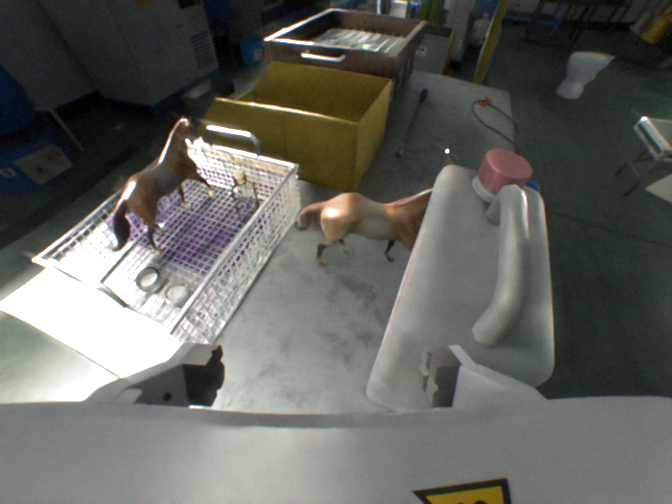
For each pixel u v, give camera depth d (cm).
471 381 9.3
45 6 199.6
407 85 91.9
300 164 56.3
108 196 179.8
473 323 17.2
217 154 62.7
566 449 5.1
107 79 230.9
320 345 38.9
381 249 49.2
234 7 331.2
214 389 10.0
